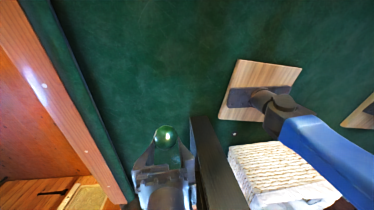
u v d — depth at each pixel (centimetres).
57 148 142.6
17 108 112.3
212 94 35.9
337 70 35.1
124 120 38.2
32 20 20.5
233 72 32.3
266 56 31.3
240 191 19.2
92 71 29.7
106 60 28.7
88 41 26.4
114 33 26.0
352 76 36.6
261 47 30.0
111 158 41.0
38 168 158.3
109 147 38.5
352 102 42.1
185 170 17.6
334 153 15.2
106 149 38.5
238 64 30.2
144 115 37.8
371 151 60.4
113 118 37.4
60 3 22.8
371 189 11.9
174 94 34.8
